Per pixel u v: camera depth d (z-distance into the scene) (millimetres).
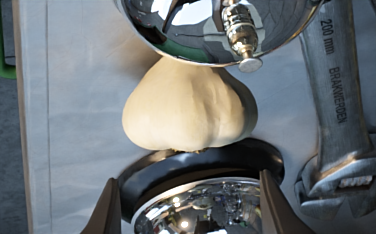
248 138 398
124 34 318
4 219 2393
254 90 366
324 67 344
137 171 396
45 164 385
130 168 399
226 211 384
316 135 410
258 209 392
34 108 347
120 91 349
